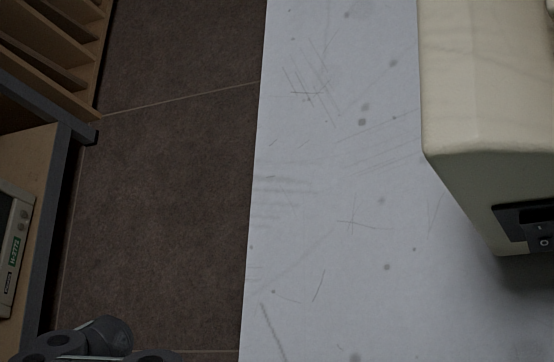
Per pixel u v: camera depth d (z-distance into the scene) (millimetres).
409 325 306
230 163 1576
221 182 1569
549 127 200
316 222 347
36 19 1662
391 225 328
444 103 209
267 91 391
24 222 1585
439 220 318
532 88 205
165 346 1483
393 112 349
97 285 1633
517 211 236
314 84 378
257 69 1638
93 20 1897
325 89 373
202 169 1608
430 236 317
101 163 1771
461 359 290
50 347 222
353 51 374
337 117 364
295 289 340
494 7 216
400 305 312
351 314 321
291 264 345
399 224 326
